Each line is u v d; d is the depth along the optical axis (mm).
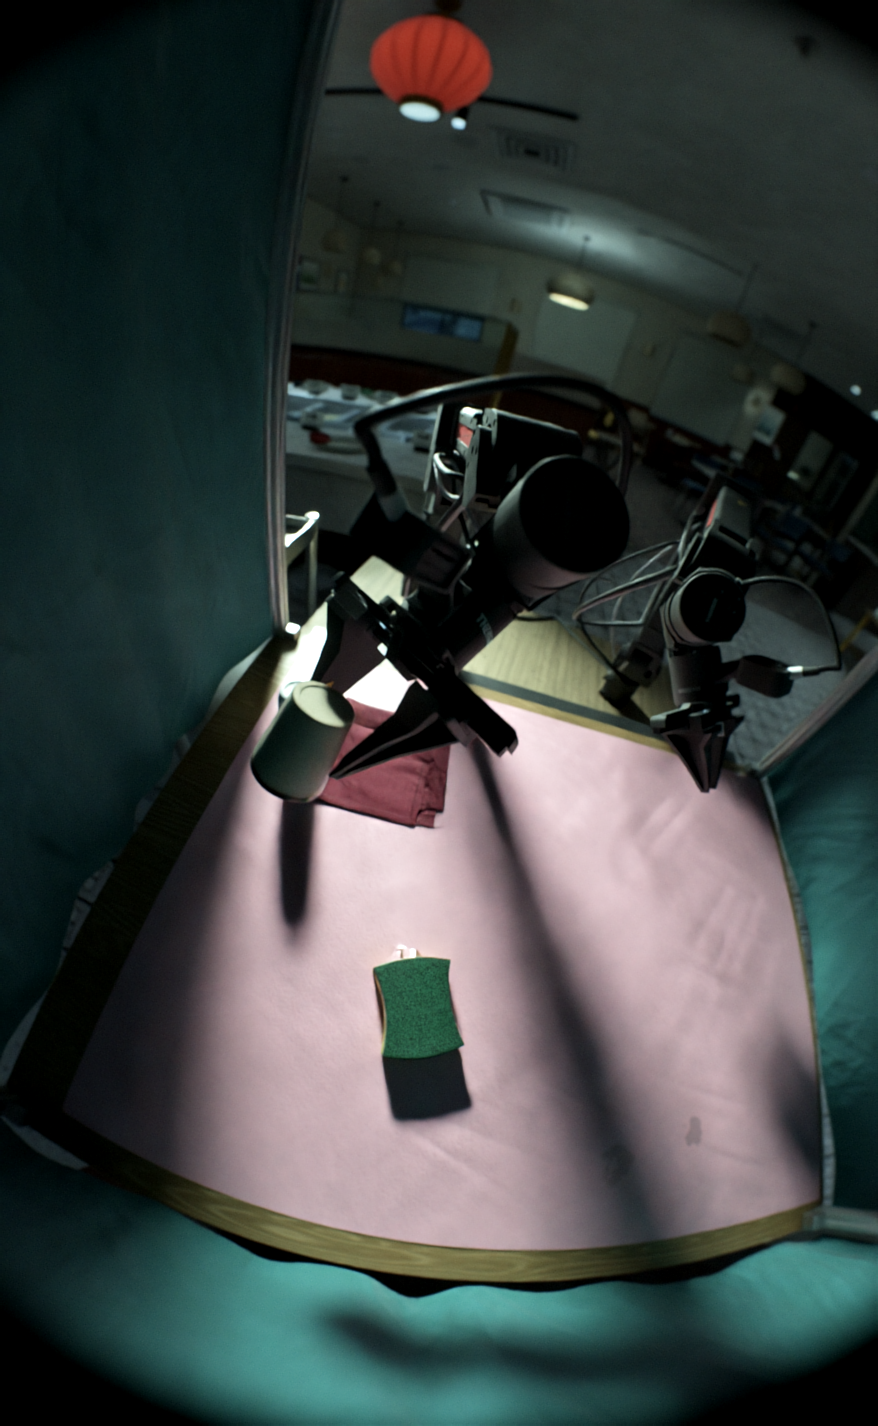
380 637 271
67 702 267
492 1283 194
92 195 107
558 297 4163
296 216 242
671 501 5352
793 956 404
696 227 1574
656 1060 313
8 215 75
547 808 507
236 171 178
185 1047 253
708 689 378
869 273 1030
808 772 531
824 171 588
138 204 137
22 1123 147
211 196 181
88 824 301
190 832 389
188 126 122
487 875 433
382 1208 197
